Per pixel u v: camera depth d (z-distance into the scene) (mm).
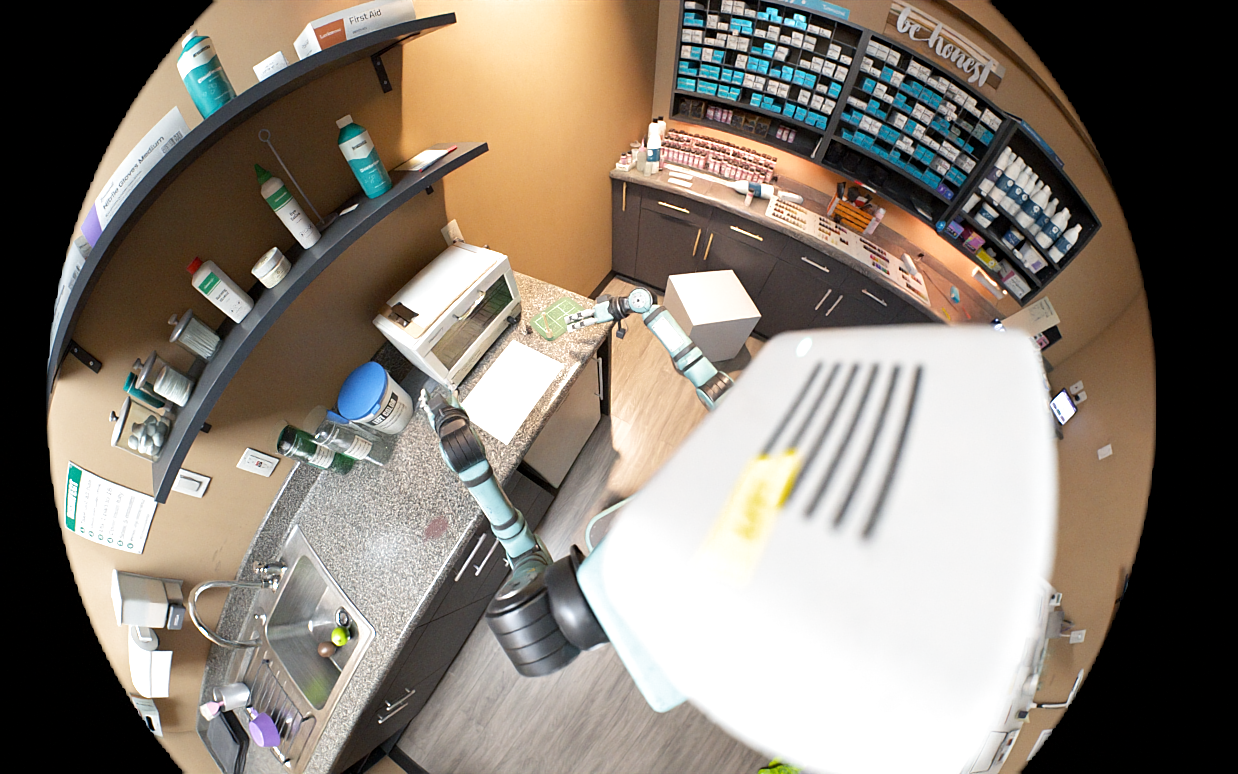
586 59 824
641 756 949
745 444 99
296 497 666
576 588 261
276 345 503
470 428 461
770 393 111
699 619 64
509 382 860
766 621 51
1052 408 690
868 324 1348
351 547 643
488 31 482
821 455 75
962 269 1035
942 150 626
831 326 1530
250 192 296
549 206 1225
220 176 221
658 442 1711
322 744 353
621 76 1049
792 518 66
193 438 257
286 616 574
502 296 918
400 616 572
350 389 671
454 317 684
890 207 1132
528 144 907
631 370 1929
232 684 330
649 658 200
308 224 389
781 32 726
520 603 255
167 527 271
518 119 796
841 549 52
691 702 1079
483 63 552
